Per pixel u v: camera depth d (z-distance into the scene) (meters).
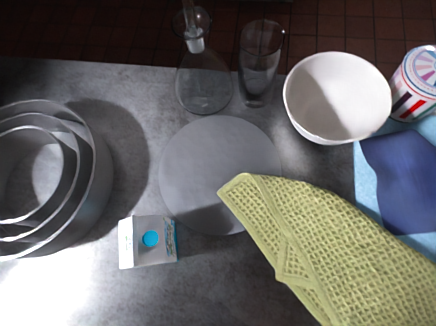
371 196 0.427
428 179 0.417
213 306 0.402
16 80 0.578
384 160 0.441
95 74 0.563
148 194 0.468
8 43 1.848
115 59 1.713
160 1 1.837
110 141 0.508
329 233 0.404
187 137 0.482
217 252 0.426
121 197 0.471
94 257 0.442
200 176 0.457
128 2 1.863
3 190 0.493
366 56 1.544
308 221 0.416
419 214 0.410
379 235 0.382
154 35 1.745
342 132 0.452
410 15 1.606
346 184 0.441
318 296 0.383
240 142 0.470
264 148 0.462
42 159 0.510
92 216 0.443
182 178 0.459
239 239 0.429
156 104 0.525
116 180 0.482
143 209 0.460
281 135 0.479
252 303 0.398
